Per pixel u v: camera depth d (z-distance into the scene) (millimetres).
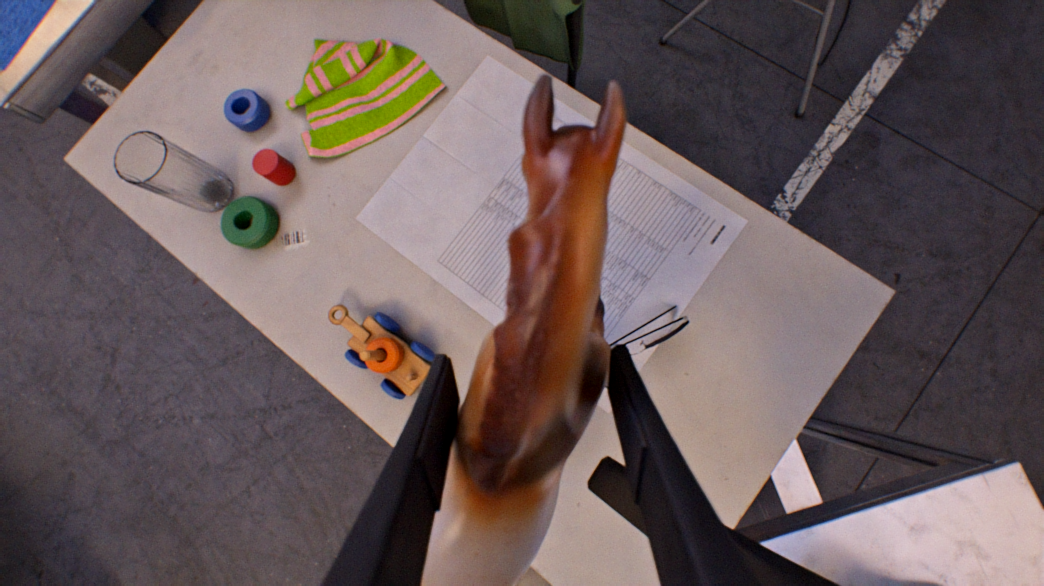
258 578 1273
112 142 551
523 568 109
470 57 524
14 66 522
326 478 1301
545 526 114
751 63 1388
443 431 95
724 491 423
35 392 1432
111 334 1440
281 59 548
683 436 435
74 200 1535
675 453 73
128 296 1457
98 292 1469
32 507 1370
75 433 1396
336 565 59
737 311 449
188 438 1360
